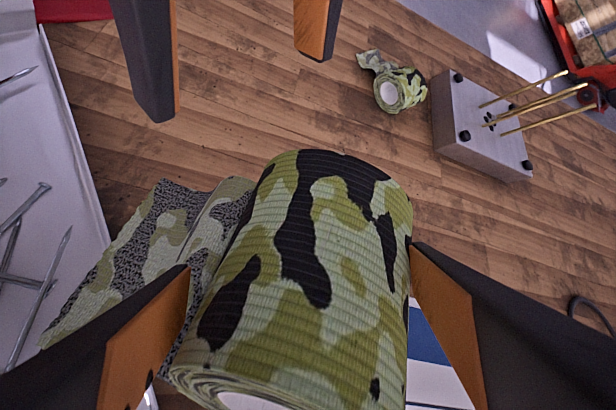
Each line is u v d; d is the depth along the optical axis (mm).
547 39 3358
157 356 71
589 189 651
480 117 504
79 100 279
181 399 227
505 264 437
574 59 2975
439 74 580
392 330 78
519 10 3357
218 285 82
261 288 75
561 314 53
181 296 83
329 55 97
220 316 74
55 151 254
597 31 2962
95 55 303
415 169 438
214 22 389
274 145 351
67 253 231
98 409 53
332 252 81
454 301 68
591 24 3040
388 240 90
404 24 602
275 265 79
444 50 630
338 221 87
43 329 211
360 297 77
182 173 292
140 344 64
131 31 58
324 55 96
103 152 270
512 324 52
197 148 308
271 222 88
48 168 247
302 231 84
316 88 420
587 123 808
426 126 493
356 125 423
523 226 494
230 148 325
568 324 50
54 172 248
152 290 73
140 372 64
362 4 565
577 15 3198
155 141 293
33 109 260
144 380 66
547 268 476
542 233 509
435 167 460
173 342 80
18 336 199
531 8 3590
